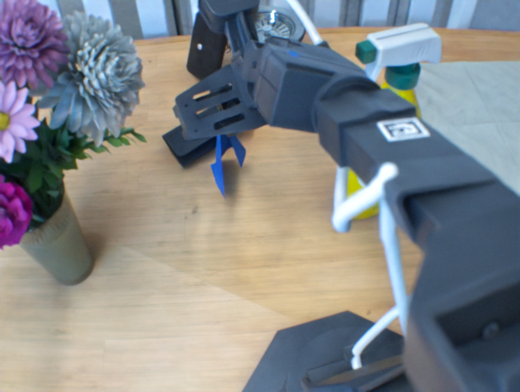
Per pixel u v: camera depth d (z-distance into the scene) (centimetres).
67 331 56.8
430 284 14.3
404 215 18.9
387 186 19.1
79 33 38.5
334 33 86.4
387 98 26.9
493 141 72.3
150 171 69.8
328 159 70.6
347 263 61.6
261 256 62.3
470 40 86.2
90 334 56.6
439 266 14.8
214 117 45.9
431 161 20.5
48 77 35.6
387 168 19.3
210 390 53.2
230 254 62.5
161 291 59.8
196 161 70.6
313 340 47.9
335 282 60.3
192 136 45.3
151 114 75.9
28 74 33.5
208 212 66.0
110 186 68.5
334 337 48.0
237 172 69.5
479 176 19.4
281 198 67.0
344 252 62.5
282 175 69.1
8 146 31.7
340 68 30.3
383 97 27.1
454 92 78.1
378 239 63.4
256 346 56.0
